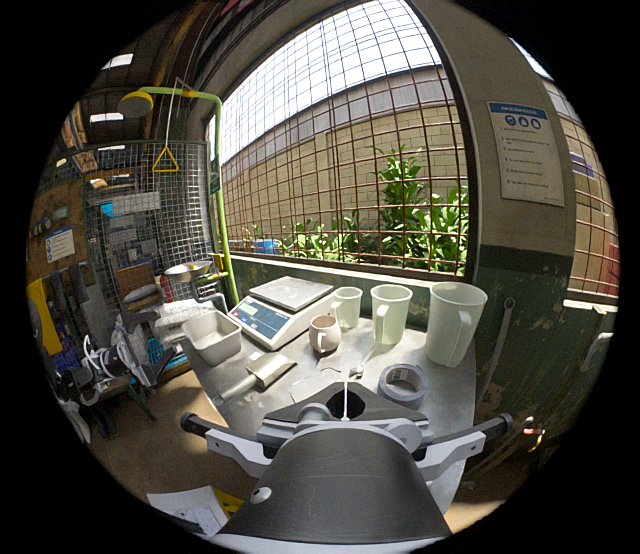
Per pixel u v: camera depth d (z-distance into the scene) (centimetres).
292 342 56.7
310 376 39.2
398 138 53.8
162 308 134.1
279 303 62.2
